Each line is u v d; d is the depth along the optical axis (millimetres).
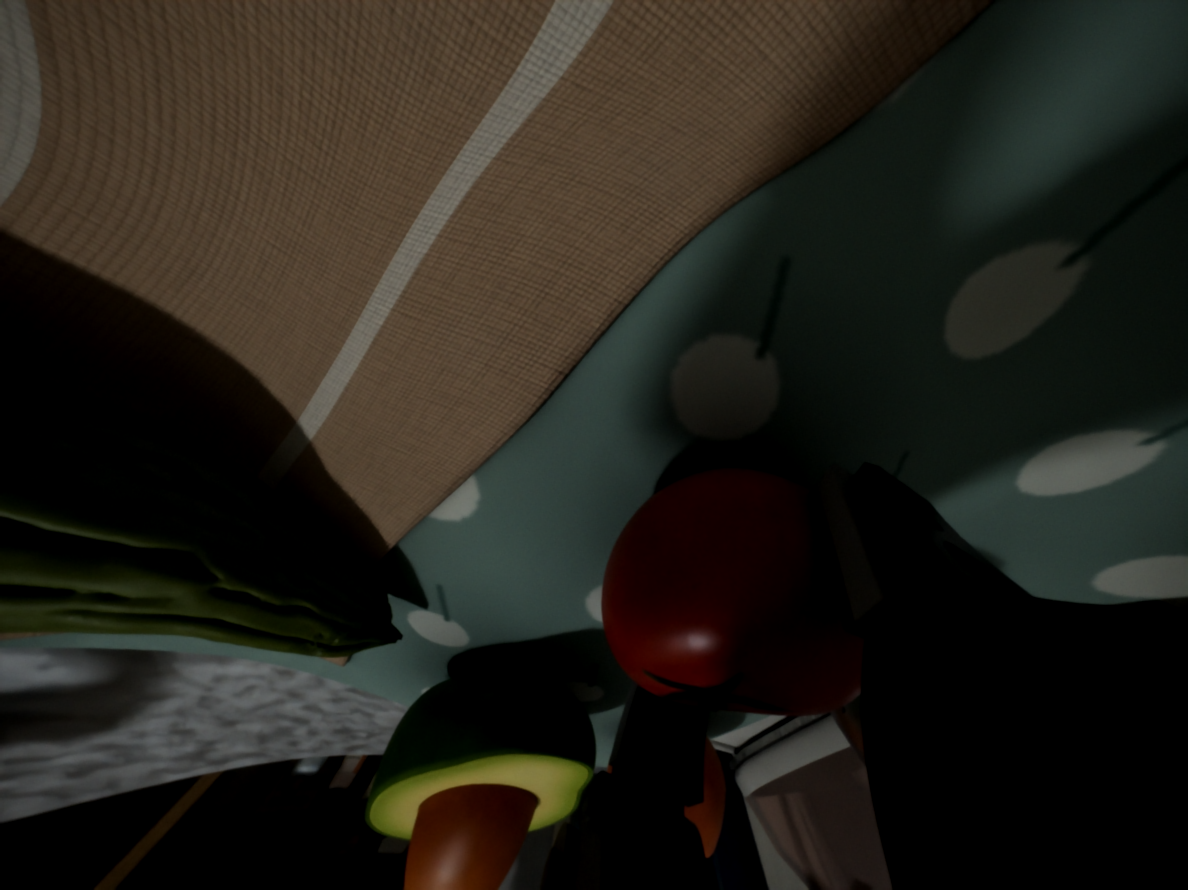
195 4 56
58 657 324
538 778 103
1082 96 63
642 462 98
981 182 67
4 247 72
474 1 54
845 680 54
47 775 417
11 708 352
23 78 62
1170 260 76
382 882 1043
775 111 60
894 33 57
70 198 68
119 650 328
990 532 118
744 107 60
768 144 63
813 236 73
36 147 65
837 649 52
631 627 63
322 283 74
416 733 108
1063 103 63
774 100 60
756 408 92
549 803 117
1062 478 106
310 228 69
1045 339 83
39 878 859
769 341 84
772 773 229
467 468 97
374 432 93
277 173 64
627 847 60
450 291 77
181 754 437
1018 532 118
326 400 88
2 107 63
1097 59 61
